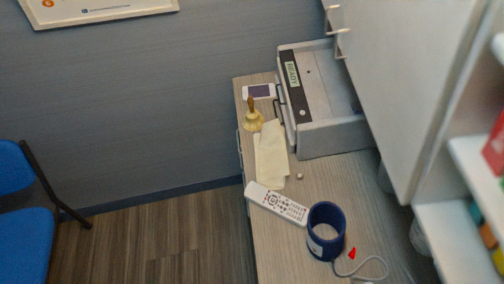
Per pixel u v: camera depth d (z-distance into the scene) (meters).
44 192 2.099
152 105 1.836
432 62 0.648
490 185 0.656
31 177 1.841
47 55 1.544
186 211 2.320
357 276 1.282
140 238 2.238
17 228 1.856
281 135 1.581
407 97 0.760
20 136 1.802
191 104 1.882
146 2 1.455
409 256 1.337
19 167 1.792
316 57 1.662
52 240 1.871
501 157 0.638
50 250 1.846
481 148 0.696
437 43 0.624
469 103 0.648
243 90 1.747
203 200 2.357
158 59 1.661
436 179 0.803
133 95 1.771
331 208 1.317
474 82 0.613
